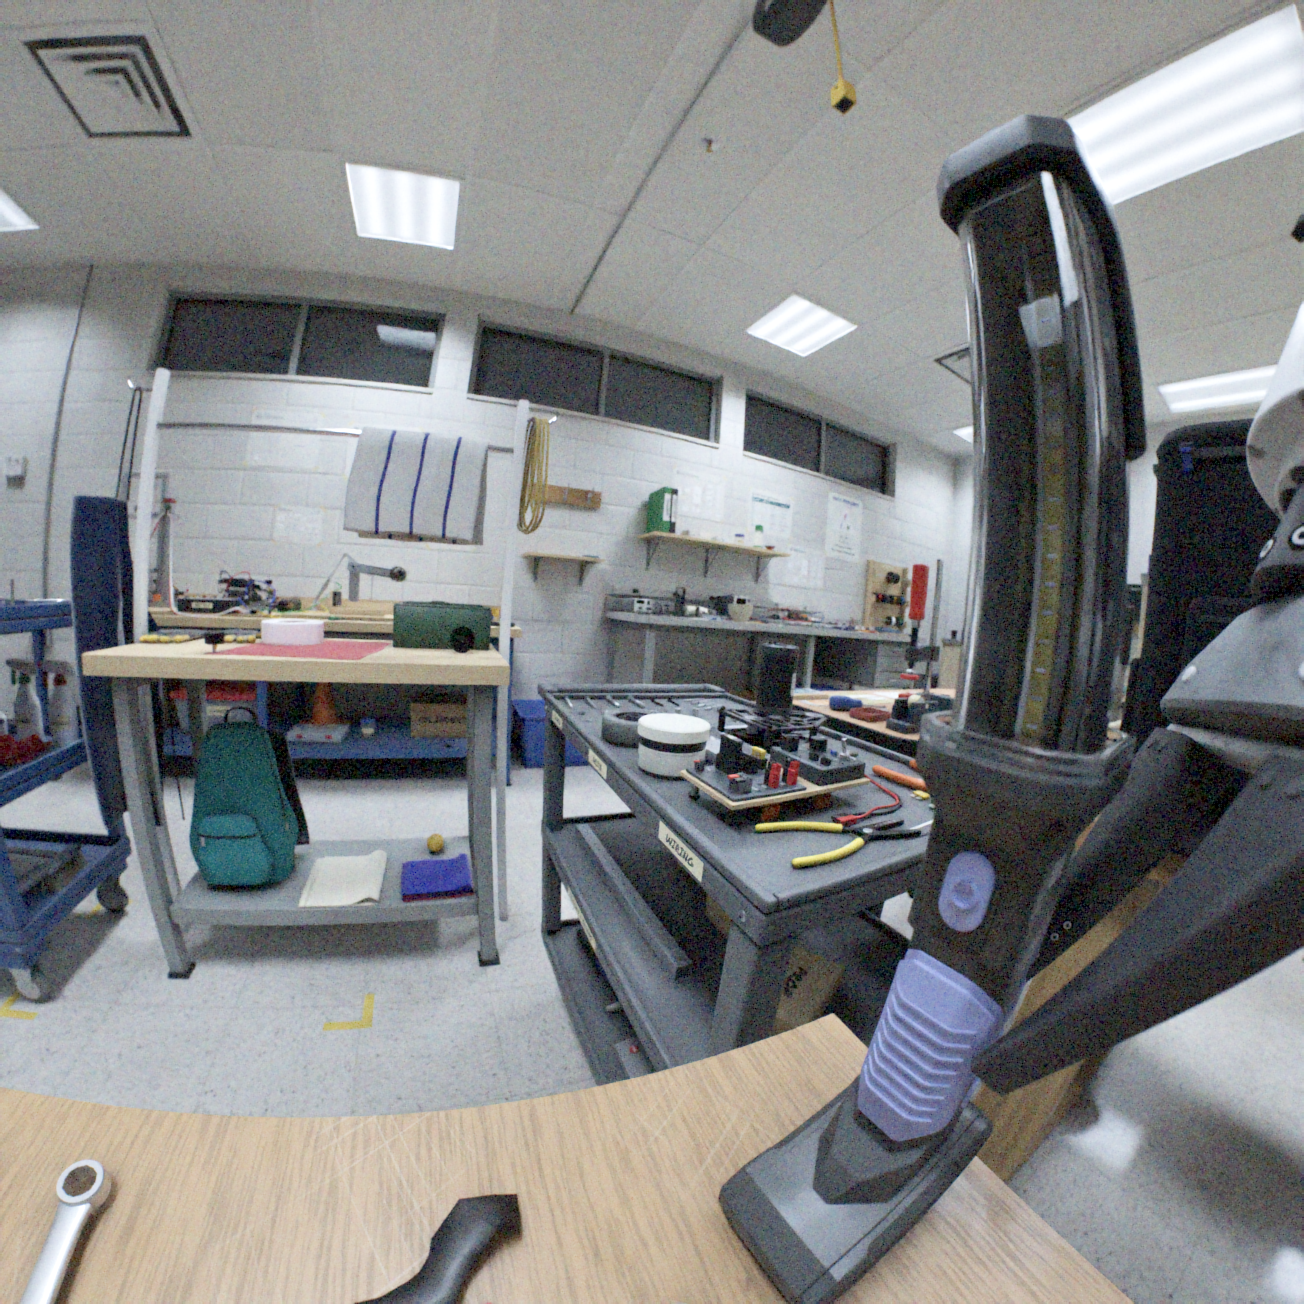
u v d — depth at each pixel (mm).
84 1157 71
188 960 804
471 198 1735
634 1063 665
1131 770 118
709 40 960
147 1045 576
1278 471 76
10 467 1493
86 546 705
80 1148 73
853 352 2940
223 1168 93
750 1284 88
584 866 862
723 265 2225
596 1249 99
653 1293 86
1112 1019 65
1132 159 921
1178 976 56
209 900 838
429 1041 820
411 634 1135
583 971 915
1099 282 75
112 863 839
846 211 1683
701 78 1114
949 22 727
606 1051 709
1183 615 349
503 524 2835
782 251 2045
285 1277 68
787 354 3121
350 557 2209
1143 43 531
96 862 780
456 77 1081
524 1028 904
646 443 3134
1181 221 1057
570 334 2855
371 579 2563
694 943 659
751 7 825
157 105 910
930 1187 95
